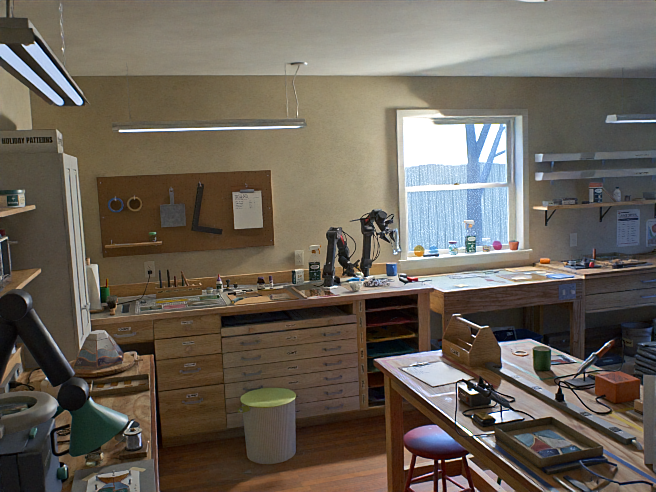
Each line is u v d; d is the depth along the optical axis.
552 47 3.932
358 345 4.273
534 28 3.366
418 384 2.737
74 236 3.254
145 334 3.860
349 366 4.250
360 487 3.423
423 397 2.577
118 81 4.324
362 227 4.665
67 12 2.666
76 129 4.279
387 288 4.363
